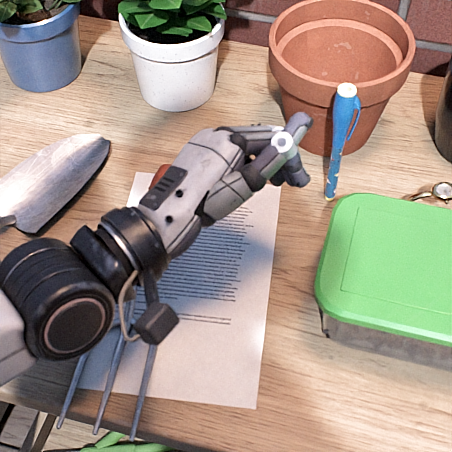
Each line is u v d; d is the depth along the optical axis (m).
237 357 0.631
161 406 0.605
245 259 0.694
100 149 0.777
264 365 0.627
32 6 0.759
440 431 0.590
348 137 0.667
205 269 0.688
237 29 0.908
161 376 0.621
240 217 0.726
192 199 0.547
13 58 0.800
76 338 0.525
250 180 0.550
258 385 0.616
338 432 0.590
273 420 0.597
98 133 0.800
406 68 0.684
